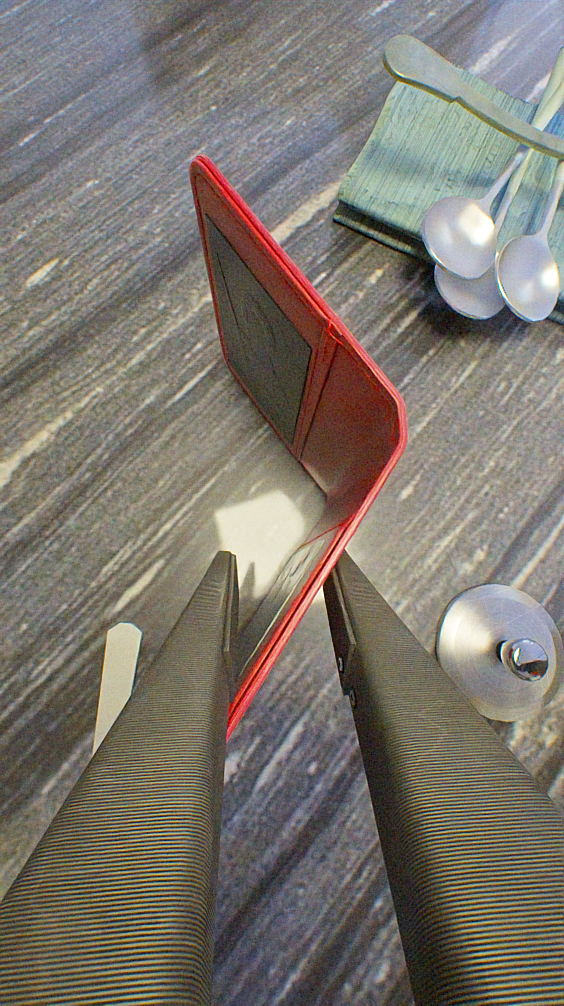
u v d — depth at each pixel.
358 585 0.084
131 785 0.051
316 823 0.180
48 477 0.206
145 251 0.237
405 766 0.053
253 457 0.214
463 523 0.213
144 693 0.062
